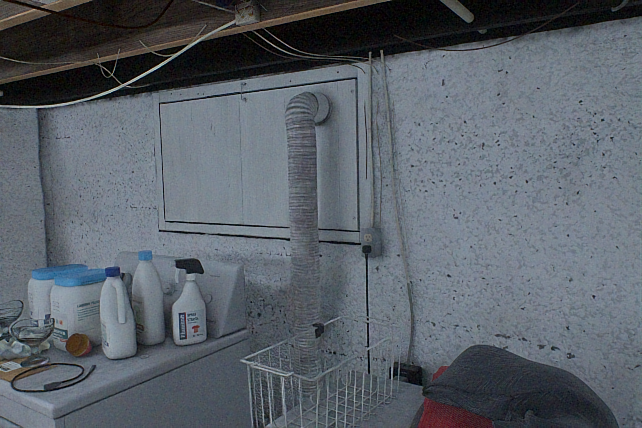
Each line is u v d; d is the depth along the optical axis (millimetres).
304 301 1838
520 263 1609
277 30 1839
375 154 1852
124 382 1344
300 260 1825
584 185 1499
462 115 1669
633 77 1410
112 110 2638
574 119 1497
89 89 2460
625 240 1453
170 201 2434
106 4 1709
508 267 1636
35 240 2968
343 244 1961
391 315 1878
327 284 2020
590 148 1481
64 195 2932
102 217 2761
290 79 2014
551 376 1029
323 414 1267
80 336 1496
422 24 1548
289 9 1307
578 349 1546
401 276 1845
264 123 2091
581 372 1534
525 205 1592
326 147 1941
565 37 1487
